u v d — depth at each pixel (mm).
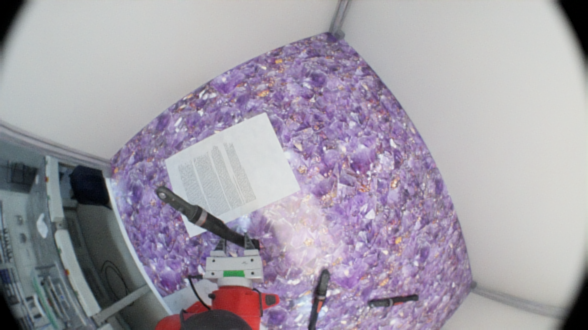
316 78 652
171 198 254
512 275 263
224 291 233
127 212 509
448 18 255
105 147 466
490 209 401
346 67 676
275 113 614
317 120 621
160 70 421
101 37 181
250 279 282
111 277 930
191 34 384
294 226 555
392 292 530
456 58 320
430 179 620
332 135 615
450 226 592
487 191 403
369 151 616
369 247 558
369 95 659
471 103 353
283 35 612
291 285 520
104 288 871
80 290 319
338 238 557
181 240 516
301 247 545
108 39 202
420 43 405
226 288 247
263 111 612
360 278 537
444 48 337
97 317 344
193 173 559
